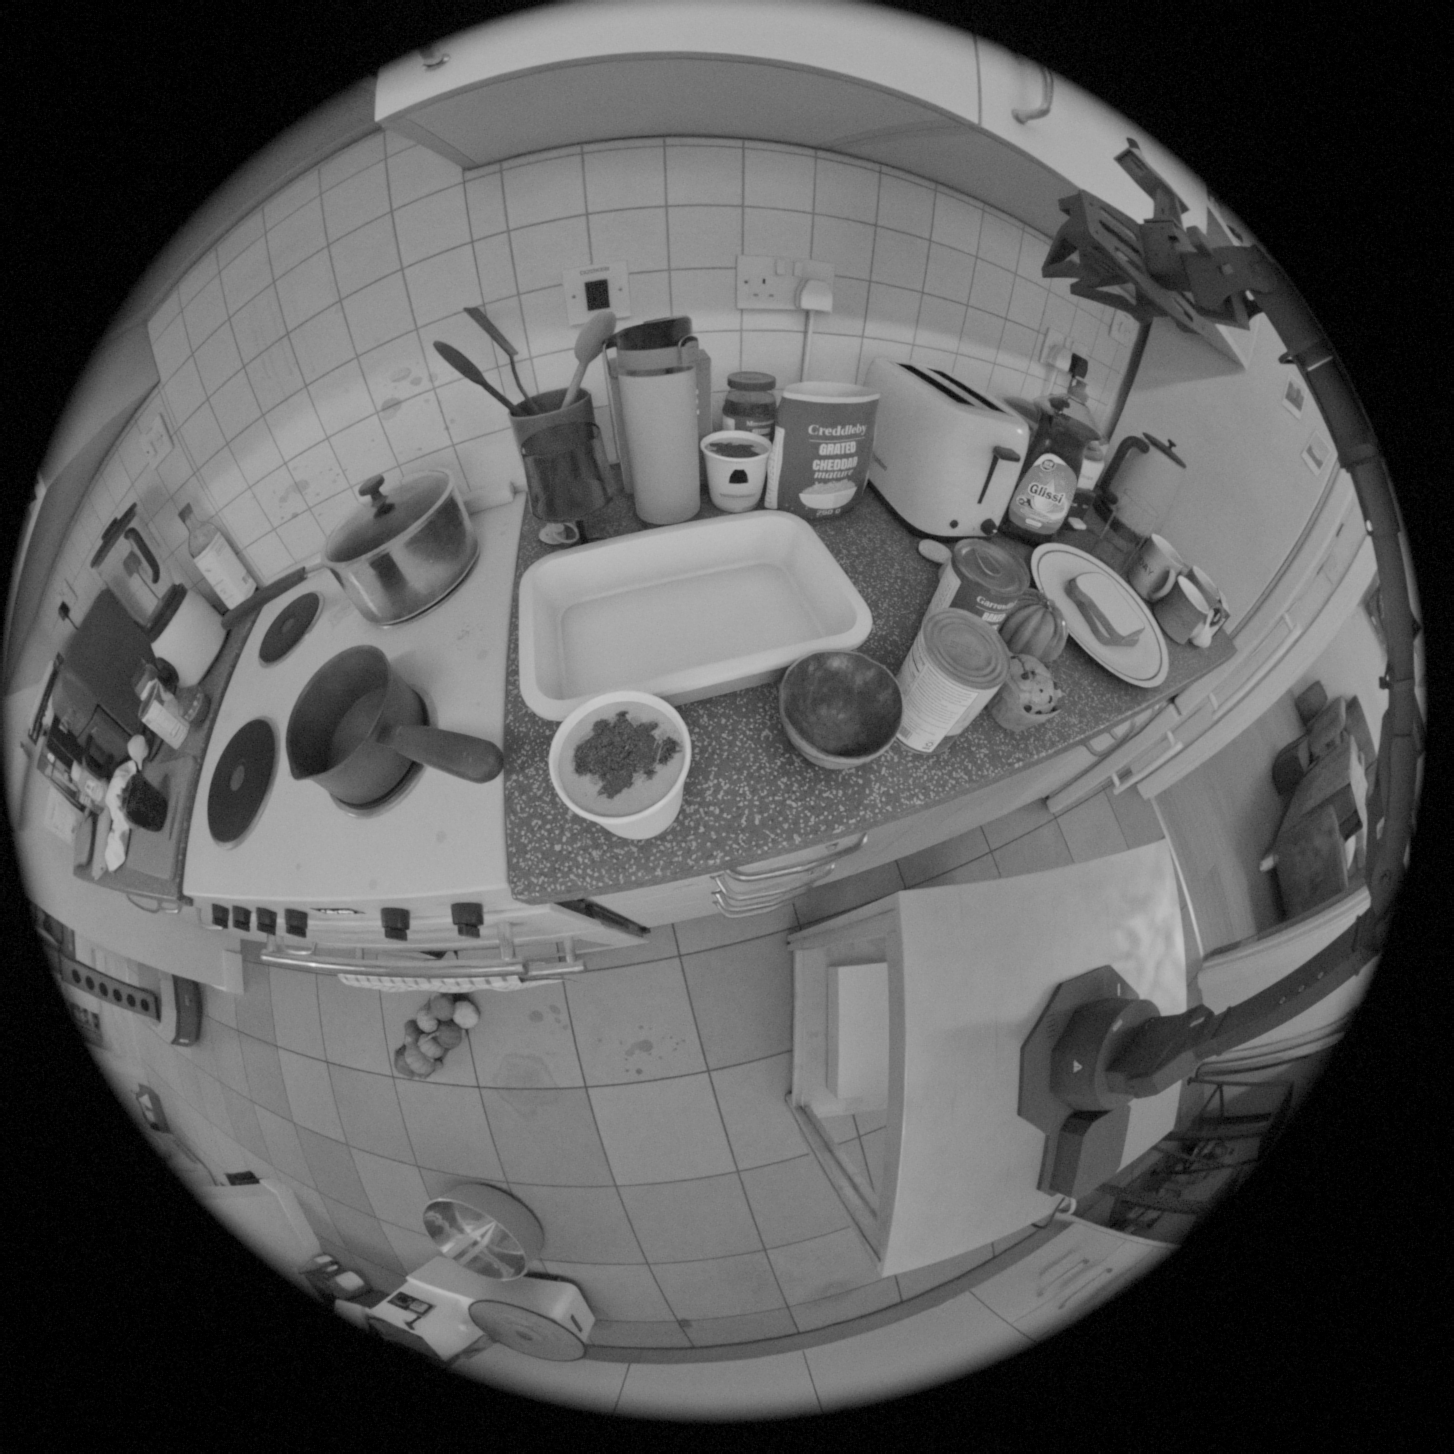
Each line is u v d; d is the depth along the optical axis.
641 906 0.650
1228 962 0.602
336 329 0.284
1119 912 0.346
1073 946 0.336
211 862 0.272
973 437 0.382
